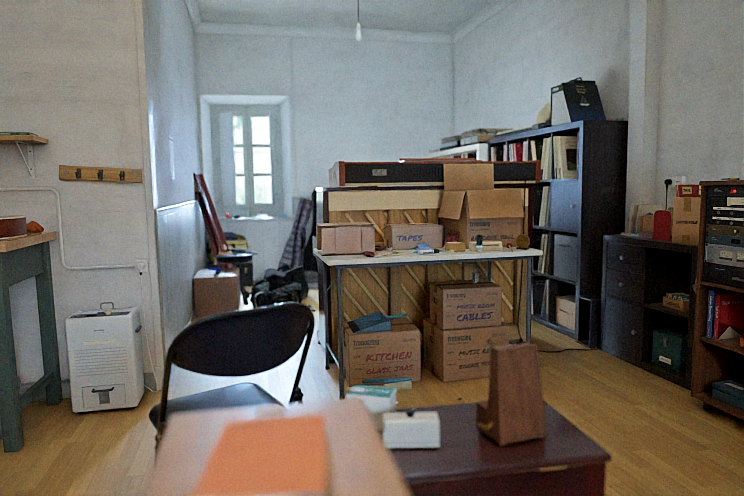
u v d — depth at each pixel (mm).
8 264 2317
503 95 5617
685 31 3278
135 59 2807
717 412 2565
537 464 1179
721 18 3024
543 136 4356
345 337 3065
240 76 6343
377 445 745
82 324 2623
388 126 6798
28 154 2737
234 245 6099
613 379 3036
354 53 6609
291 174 6594
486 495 1175
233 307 4776
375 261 2743
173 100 4038
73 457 2238
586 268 3760
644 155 3543
